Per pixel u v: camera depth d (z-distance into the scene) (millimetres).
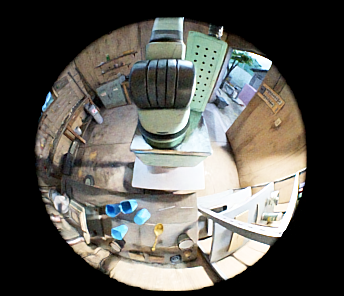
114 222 309
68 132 938
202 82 184
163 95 114
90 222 237
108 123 1623
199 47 75
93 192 364
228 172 1281
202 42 57
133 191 1086
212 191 1141
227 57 656
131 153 1334
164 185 407
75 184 347
